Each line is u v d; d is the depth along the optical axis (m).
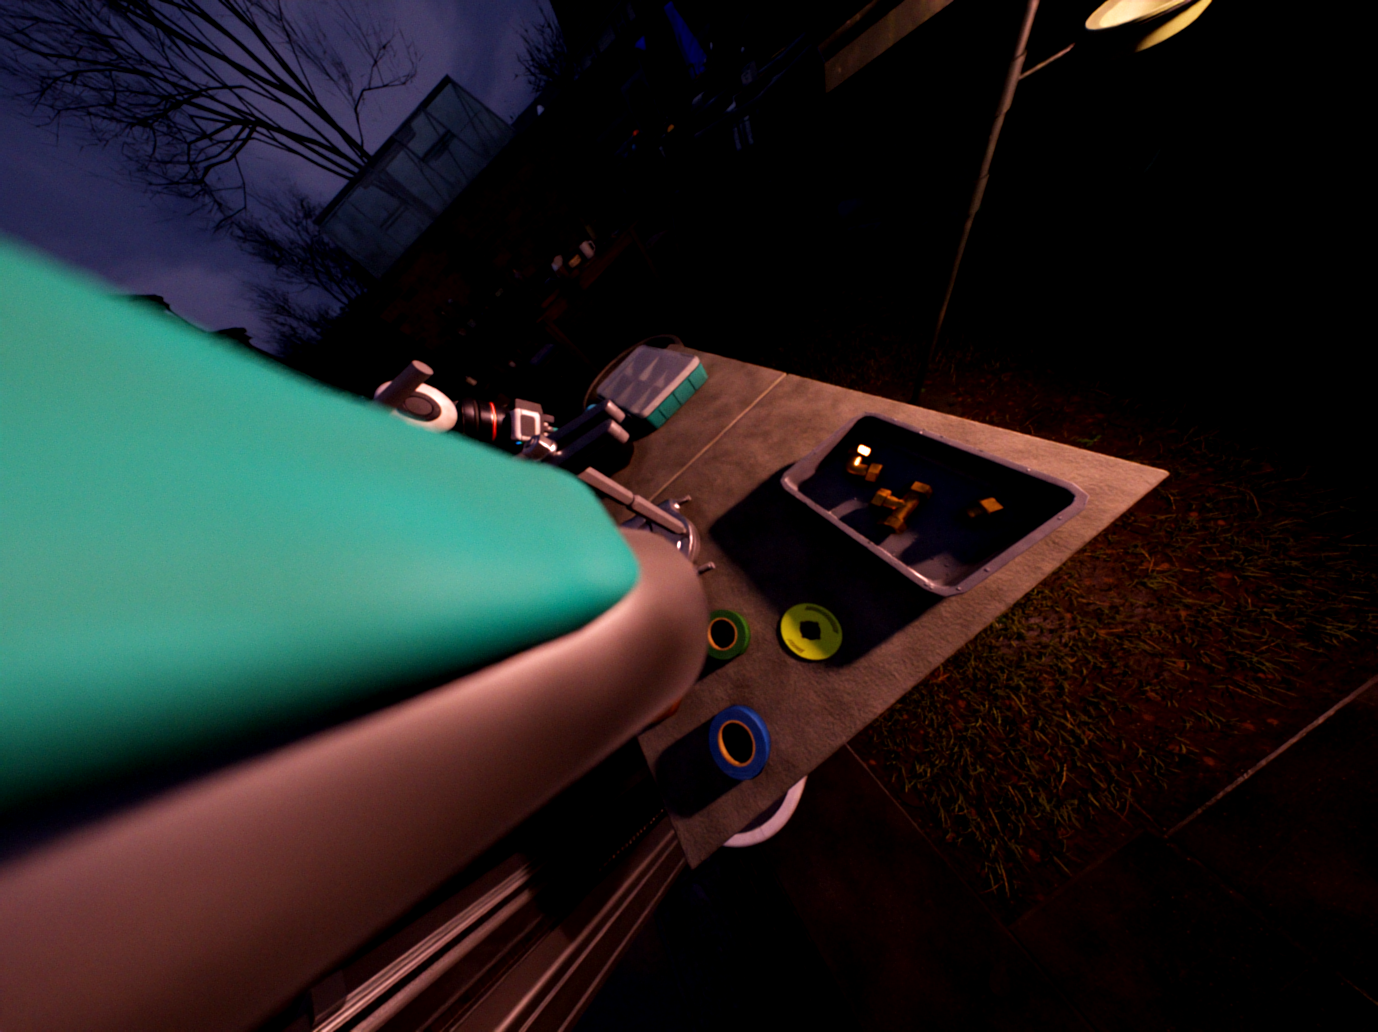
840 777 0.784
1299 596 0.590
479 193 2.816
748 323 2.041
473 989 0.261
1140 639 0.657
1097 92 1.315
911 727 0.764
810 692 0.267
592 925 0.323
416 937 0.283
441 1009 0.250
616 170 3.410
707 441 0.495
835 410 0.398
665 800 0.282
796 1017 0.644
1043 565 0.232
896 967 0.613
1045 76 1.315
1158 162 1.151
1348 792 0.489
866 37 0.386
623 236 2.006
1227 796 0.534
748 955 0.718
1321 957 0.447
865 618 0.273
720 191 2.992
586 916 0.329
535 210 3.083
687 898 0.819
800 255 2.129
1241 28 1.117
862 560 0.296
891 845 0.690
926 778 0.709
